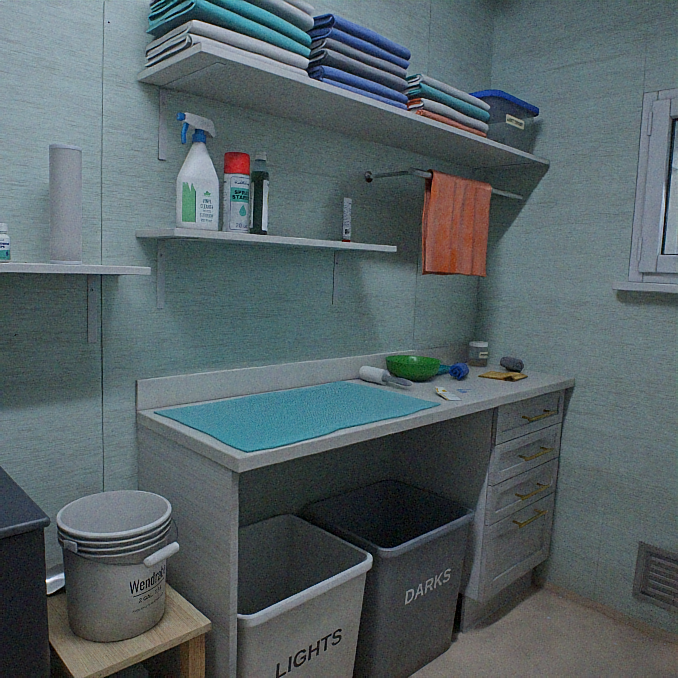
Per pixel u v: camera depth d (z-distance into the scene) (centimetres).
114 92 136.2
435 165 223.6
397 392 184.0
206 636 130.1
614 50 206.2
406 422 152.3
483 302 251.9
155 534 117.0
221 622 124.9
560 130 222.7
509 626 210.3
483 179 247.4
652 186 197.8
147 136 143.2
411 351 223.5
